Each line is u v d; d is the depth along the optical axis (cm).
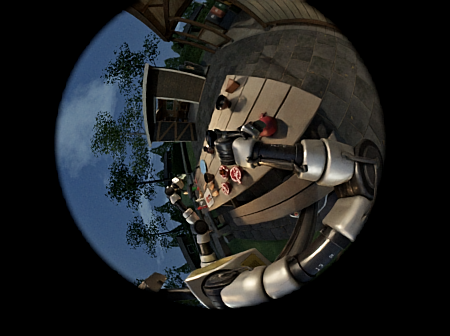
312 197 29.5
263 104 36.6
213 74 237.6
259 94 38.7
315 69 34.6
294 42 36.0
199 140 356.8
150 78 193.5
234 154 18.8
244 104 47.5
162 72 202.4
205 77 306.3
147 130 290.9
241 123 50.8
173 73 225.1
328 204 27.1
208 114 270.4
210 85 257.3
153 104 264.2
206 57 306.9
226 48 164.7
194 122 428.0
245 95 46.1
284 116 28.6
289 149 11.2
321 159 6.4
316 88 42.7
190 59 405.1
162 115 549.5
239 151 16.5
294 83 62.9
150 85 210.6
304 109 21.0
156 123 311.1
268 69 86.7
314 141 8.3
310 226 16.2
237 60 137.0
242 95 48.2
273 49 67.1
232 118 57.9
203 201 125.7
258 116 39.9
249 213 76.5
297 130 24.5
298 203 37.1
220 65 197.7
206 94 286.9
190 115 524.5
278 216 47.9
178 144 902.7
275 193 55.1
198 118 369.3
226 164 21.1
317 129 51.2
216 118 77.6
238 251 132.5
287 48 49.6
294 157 10.2
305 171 7.7
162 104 497.0
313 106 17.7
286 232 59.3
